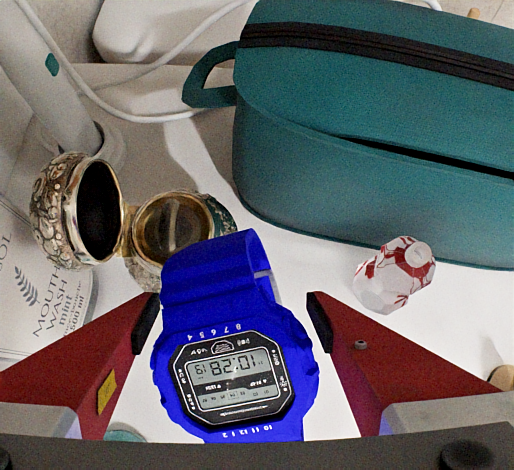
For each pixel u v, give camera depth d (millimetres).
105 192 221
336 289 302
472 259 292
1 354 196
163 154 338
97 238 221
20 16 195
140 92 359
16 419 59
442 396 70
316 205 265
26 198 326
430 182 207
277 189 262
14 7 189
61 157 184
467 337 290
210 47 450
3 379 74
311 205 267
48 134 346
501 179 194
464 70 199
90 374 79
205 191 327
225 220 239
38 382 74
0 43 196
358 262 309
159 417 273
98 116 351
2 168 318
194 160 336
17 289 193
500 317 294
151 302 127
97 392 77
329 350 108
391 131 195
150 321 121
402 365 84
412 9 220
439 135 193
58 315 239
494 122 193
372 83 198
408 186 213
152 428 271
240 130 237
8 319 190
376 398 72
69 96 256
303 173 234
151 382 281
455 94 196
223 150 339
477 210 217
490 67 198
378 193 227
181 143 341
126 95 358
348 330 104
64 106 256
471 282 303
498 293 300
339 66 201
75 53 457
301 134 203
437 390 73
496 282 303
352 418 273
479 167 331
